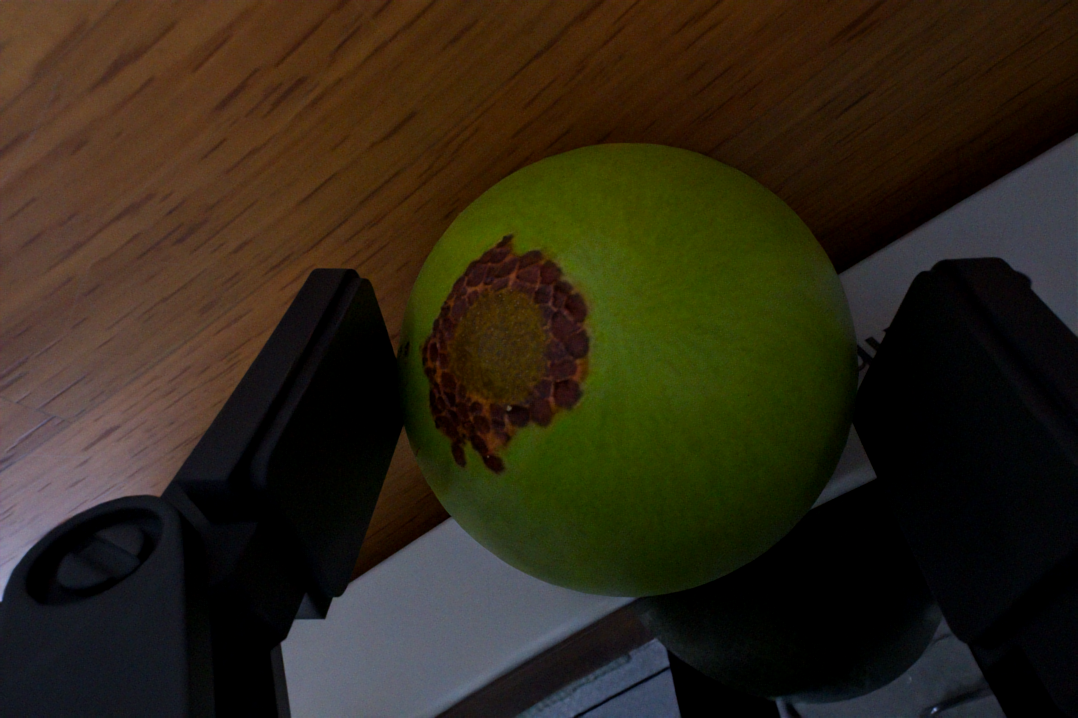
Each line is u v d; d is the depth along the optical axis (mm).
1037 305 72
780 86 126
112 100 102
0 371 128
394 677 153
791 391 75
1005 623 70
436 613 156
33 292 119
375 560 204
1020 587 66
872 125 137
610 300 71
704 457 73
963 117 142
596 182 80
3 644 53
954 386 75
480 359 74
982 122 144
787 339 75
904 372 85
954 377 75
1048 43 136
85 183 109
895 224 158
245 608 66
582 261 73
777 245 79
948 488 76
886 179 148
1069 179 128
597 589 91
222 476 61
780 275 77
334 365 78
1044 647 66
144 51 99
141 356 132
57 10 94
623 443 71
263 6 98
